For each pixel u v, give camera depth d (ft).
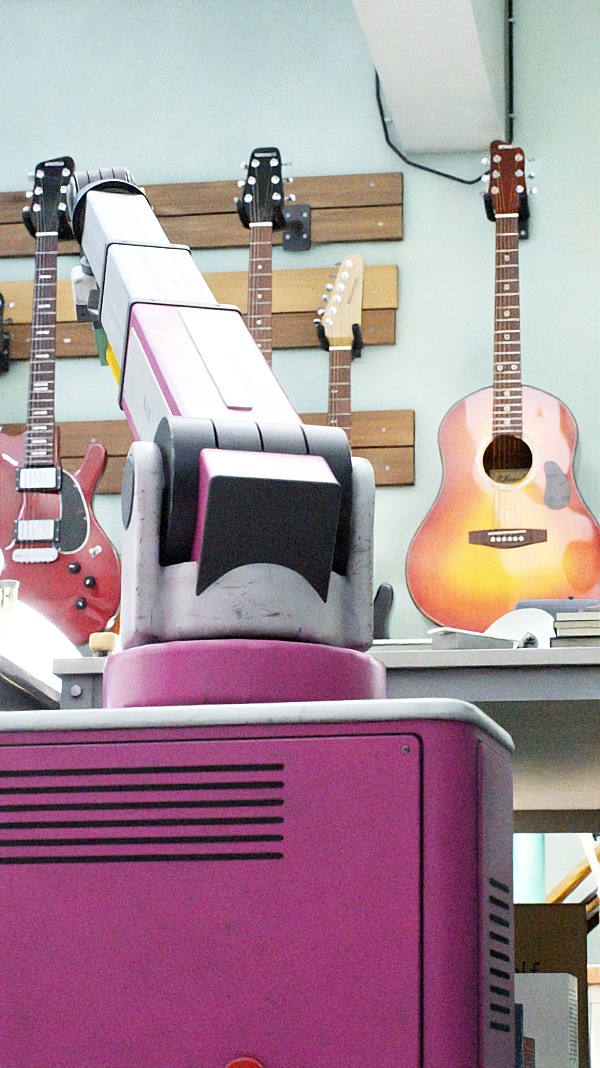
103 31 18.523
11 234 18.230
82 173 9.825
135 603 6.541
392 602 16.796
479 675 9.276
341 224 17.841
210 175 18.149
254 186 17.028
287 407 7.036
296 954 5.293
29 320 18.068
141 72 18.405
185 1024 5.320
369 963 5.251
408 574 16.557
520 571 16.441
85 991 5.389
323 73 18.175
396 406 17.564
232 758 5.416
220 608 6.472
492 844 5.464
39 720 5.545
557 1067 10.048
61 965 5.414
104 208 9.275
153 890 5.398
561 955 10.806
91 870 5.441
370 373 17.645
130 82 18.403
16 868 5.484
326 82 18.157
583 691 9.203
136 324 7.751
